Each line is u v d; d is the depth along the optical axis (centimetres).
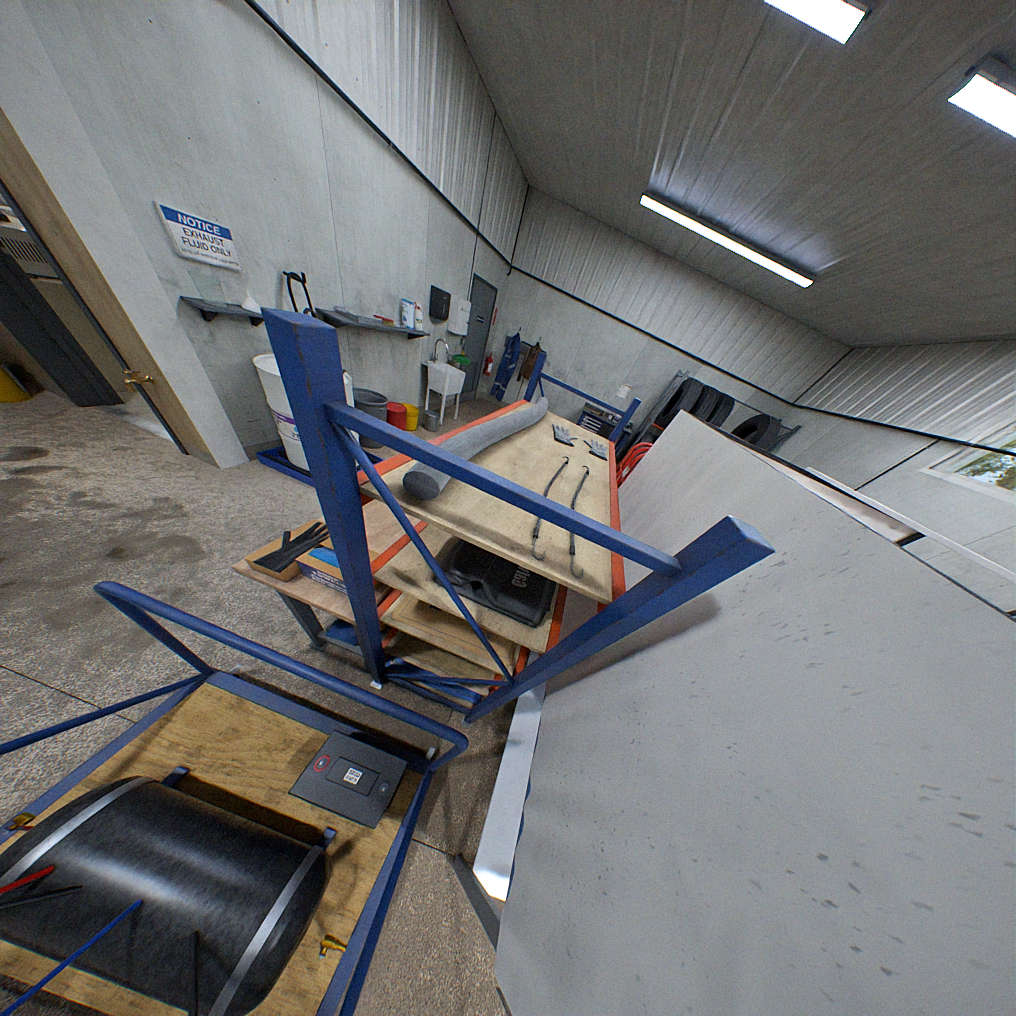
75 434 176.1
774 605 34.7
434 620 91.0
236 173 139.4
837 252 240.8
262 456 210.7
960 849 16.8
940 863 17.2
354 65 161.8
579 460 96.4
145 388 161.4
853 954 18.3
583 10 157.2
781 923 21.8
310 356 26.6
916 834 18.4
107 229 114.9
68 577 122.1
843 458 332.9
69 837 60.2
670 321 437.8
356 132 176.5
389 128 194.1
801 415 429.5
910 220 184.6
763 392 462.4
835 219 209.9
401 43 177.3
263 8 124.8
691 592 31.9
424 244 267.8
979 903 15.6
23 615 108.5
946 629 21.1
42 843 58.4
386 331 275.9
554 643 69.2
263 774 91.0
